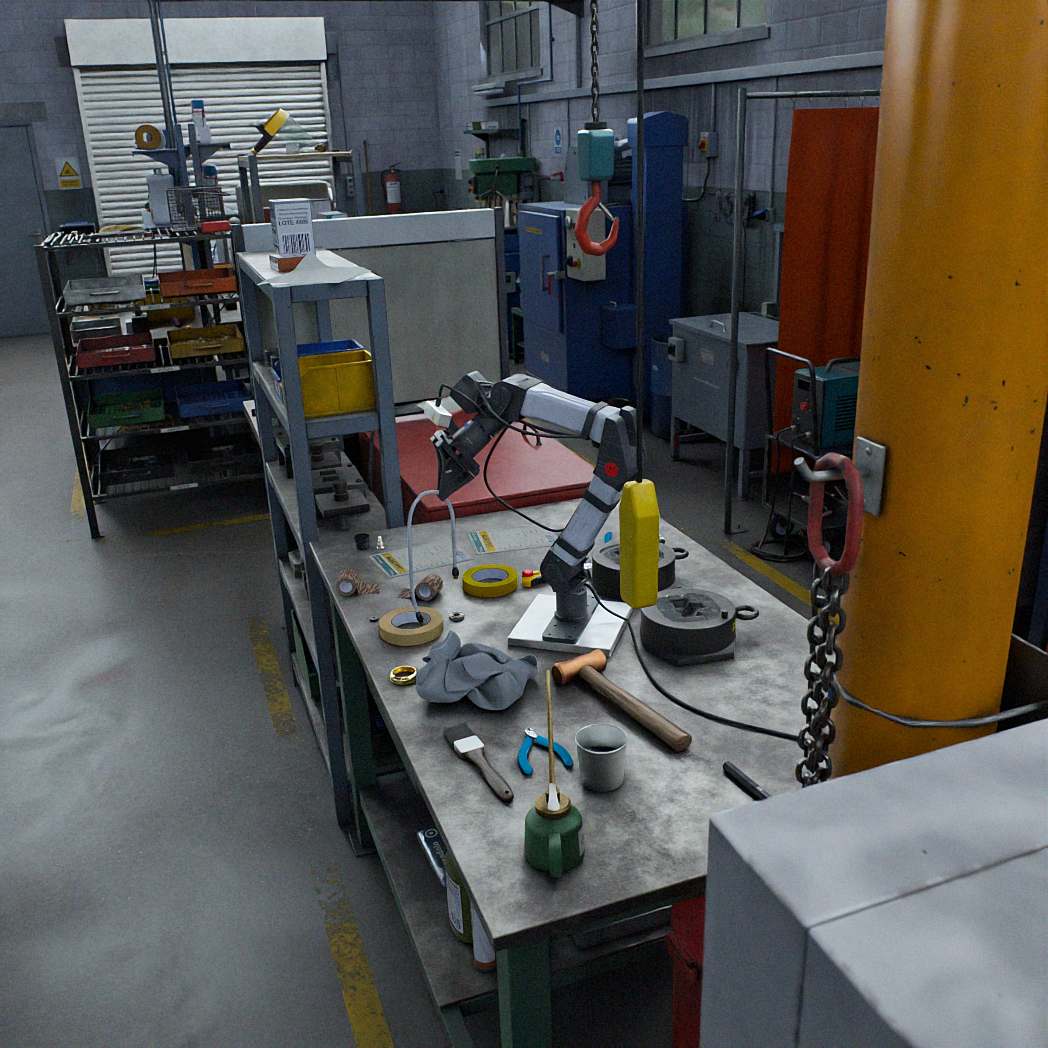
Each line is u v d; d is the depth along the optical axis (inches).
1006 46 31.11
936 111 32.68
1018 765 27.19
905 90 33.43
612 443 71.14
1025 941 21.36
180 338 212.23
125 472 200.17
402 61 436.52
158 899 102.88
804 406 170.63
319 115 431.11
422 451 121.60
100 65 394.28
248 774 122.89
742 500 205.68
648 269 249.15
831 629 39.31
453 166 441.11
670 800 59.40
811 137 169.06
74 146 404.11
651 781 61.19
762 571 172.96
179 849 110.15
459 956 84.02
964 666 38.84
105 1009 89.77
